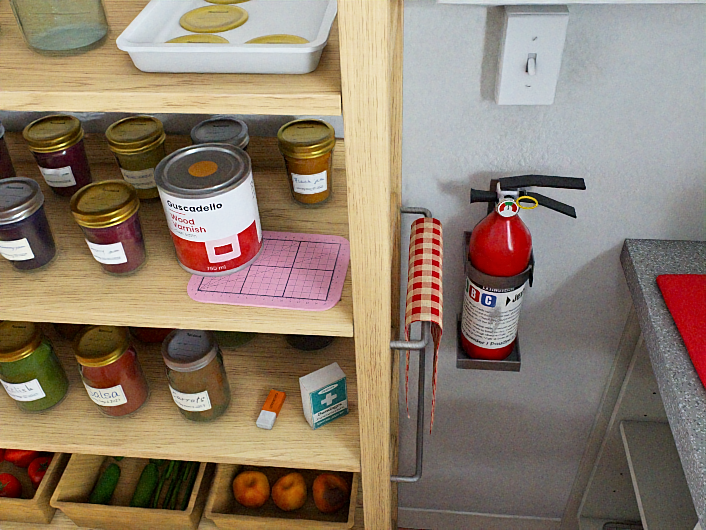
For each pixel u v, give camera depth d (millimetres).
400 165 917
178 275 800
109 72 599
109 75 595
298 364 1042
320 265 799
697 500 719
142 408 989
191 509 1099
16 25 692
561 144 919
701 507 709
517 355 1083
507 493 1503
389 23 529
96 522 1160
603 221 995
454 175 968
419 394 1060
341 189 922
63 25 688
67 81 589
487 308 999
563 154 929
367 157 586
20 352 910
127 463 1272
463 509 1566
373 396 805
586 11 800
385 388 793
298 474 1179
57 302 772
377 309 708
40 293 784
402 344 766
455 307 1141
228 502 1175
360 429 852
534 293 1102
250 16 677
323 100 554
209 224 741
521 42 796
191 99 566
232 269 790
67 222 887
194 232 748
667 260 968
